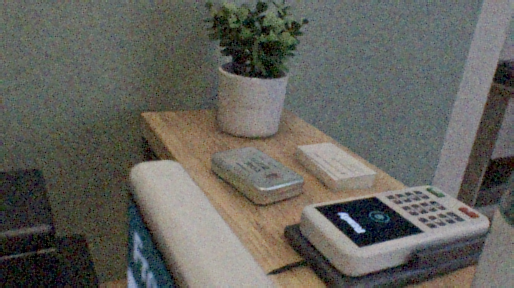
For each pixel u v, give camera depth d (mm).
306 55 778
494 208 2617
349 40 807
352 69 835
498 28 974
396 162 985
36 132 624
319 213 382
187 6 654
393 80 891
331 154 556
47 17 578
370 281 344
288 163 555
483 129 2388
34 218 459
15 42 572
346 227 366
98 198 702
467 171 2492
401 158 988
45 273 465
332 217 378
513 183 2799
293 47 615
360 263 339
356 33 808
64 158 655
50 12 578
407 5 837
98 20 607
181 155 541
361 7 793
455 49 938
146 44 648
